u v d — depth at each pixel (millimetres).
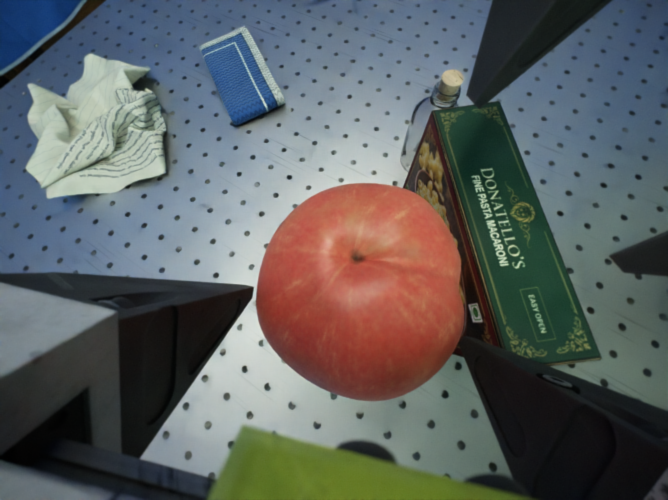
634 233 244
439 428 208
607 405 56
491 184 127
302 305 78
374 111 304
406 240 81
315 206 92
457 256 91
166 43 360
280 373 227
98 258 270
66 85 348
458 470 199
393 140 291
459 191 127
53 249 276
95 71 346
